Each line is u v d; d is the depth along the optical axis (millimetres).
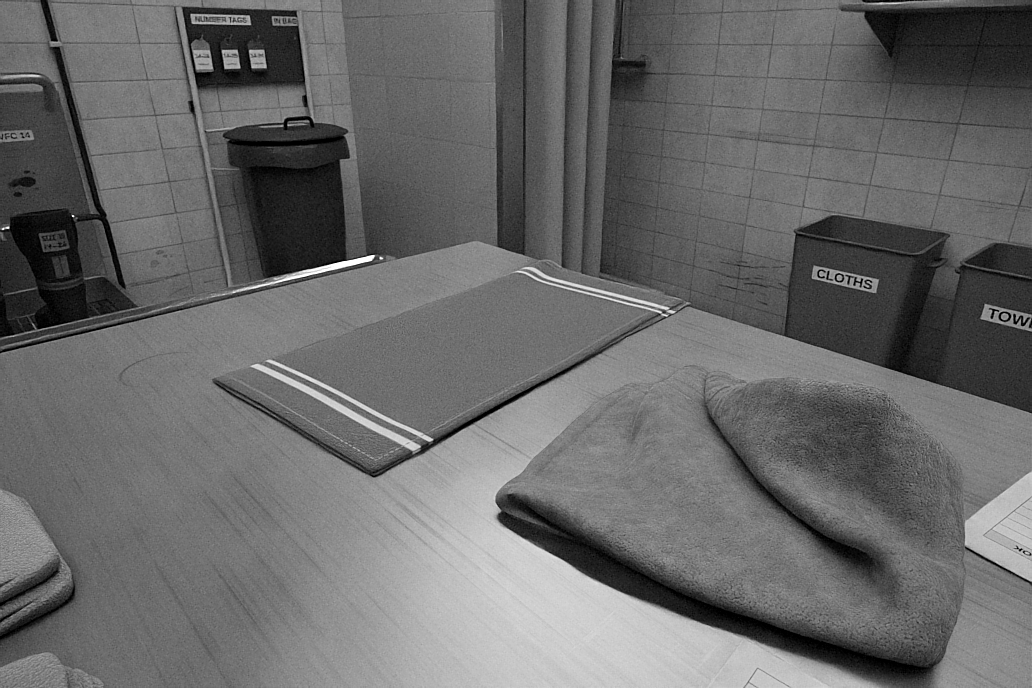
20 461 403
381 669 269
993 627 289
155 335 577
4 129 1950
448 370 510
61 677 240
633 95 2907
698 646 280
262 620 292
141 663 272
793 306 2243
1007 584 312
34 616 291
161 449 415
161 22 2180
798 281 2201
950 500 319
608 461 399
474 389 481
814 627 275
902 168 2218
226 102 2388
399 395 474
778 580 293
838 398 323
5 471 393
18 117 1963
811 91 2360
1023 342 1791
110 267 2295
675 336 577
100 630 287
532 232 2405
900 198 2248
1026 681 265
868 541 288
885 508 317
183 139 2329
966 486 382
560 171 2263
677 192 2883
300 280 779
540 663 272
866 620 271
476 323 596
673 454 365
